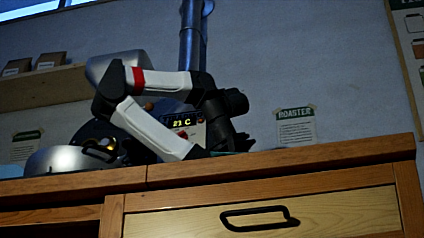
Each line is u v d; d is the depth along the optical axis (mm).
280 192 1046
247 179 1083
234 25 2295
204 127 1538
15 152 2156
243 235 1018
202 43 2274
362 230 973
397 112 1892
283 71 2101
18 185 1154
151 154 1562
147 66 1736
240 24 2291
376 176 1021
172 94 1446
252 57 2173
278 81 2079
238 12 2334
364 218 985
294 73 2085
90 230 1264
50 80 2136
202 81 1453
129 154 1579
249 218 1035
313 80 2047
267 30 2240
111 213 1096
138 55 1716
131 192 1123
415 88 1920
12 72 2226
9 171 1558
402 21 2109
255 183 1068
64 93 2199
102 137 1635
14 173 1549
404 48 2031
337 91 1996
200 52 2247
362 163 1042
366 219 983
